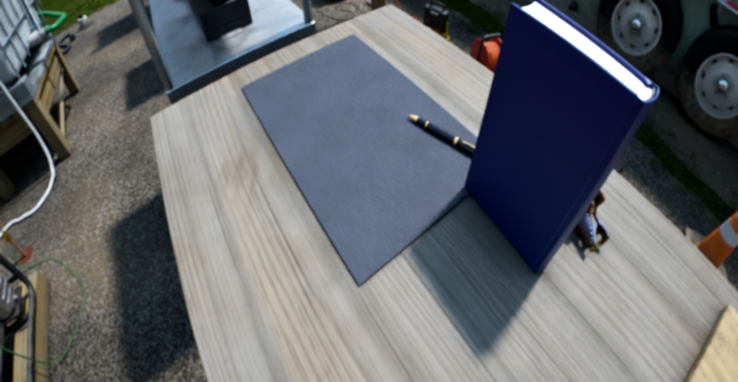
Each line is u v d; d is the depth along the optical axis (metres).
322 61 0.592
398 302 0.330
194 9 0.812
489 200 0.373
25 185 1.704
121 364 1.100
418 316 0.321
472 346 0.301
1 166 1.843
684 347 0.274
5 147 1.501
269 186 0.425
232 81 0.575
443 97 0.524
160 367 1.106
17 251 1.395
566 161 0.255
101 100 2.209
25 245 1.421
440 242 0.369
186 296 0.335
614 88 0.194
